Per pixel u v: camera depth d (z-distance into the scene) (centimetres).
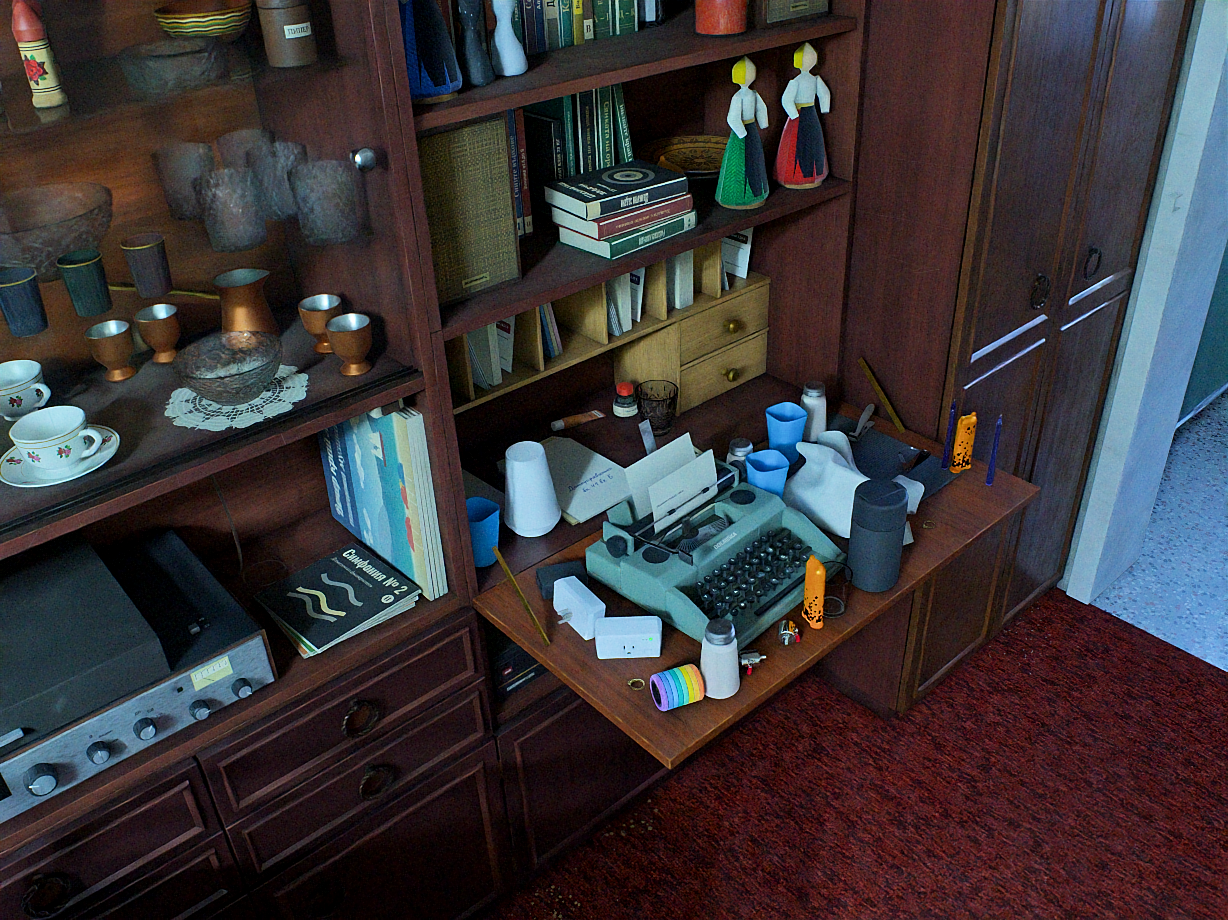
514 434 203.3
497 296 147.2
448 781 172.1
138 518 159.6
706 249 198.9
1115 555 268.1
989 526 172.4
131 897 137.2
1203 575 276.4
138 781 133.8
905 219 181.9
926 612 219.0
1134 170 204.7
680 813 218.4
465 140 136.0
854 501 153.7
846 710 241.2
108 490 117.7
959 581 224.5
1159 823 210.5
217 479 166.1
